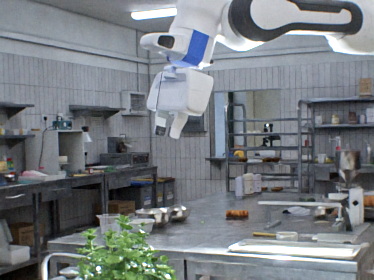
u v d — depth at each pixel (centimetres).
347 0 110.8
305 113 784.2
